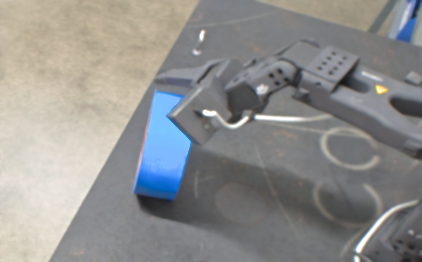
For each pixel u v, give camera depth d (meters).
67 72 2.081
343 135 0.791
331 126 0.800
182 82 0.634
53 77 2.067
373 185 0.745
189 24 0.920
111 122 1.947
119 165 0.760
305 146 0.780
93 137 1.909
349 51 0.884
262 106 0.603
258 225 0.710
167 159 0.634
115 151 0.774
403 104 0.504
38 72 2.080
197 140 0.544
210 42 0.896
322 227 0.709
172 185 0.648
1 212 1.739
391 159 0.768
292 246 0.694
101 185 0.742
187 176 0.751
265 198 0.732
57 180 1.808
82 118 1.957
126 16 2.256
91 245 0.691
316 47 0.531
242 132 0.794
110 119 1.955
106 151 1.876
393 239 0.553
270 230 0.706
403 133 0.477
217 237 0.699
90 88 2.037
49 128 1.930
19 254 1.658
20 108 1.981
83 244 0.692
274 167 0.760
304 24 0.919
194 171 0.756
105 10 2.276
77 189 1.789
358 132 0.794
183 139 0.629
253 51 0.885
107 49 2.151
